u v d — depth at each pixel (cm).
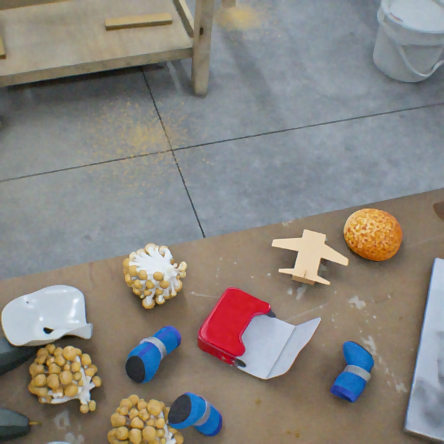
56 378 109.9
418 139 274.4
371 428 116.3
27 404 114.4
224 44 300.6
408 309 131.0
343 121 277.2
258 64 294.2
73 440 111.4
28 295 124.0
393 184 259.0
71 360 111.5
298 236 139.4
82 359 114.8
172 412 108.0
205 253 135.3
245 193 251.2
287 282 132.7
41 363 112.7
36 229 235.2
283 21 313.5
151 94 278.8
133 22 273.2
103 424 113.4
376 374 122.4
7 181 246.7
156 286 123.6
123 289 129.2
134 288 123.5
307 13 318.5
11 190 244.4
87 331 118.7
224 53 297.0
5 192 243.7
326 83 290.2
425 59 285.1
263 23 311.5
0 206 239.9
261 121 273.8
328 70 295.3
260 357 122.3
